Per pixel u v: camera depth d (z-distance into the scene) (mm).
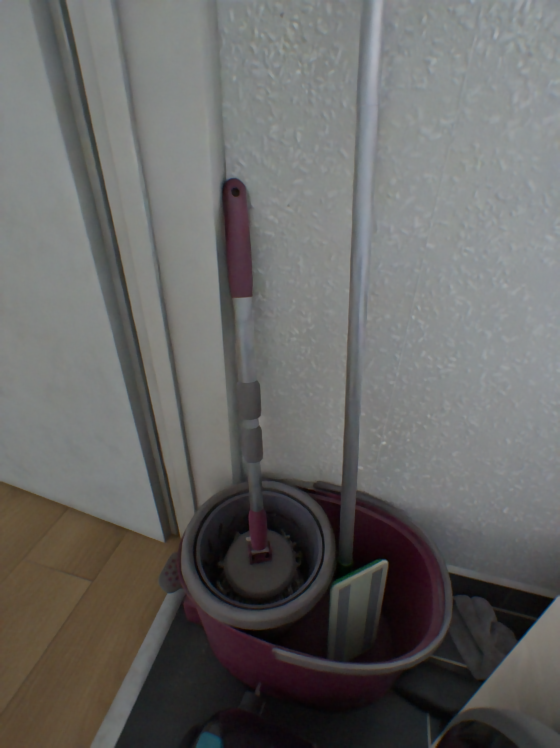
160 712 650
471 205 434
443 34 365
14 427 861
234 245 485
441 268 478
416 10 361
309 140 440
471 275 473
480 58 367
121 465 788
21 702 656
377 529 720
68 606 790
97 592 815
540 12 341
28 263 575
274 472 765
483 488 650
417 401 591
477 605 768
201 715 648
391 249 481
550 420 551
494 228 440
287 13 385
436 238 461
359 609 639
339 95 410
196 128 418
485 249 454
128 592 817
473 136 400
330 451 695
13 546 899
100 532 936
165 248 506
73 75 433
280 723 642
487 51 363
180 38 378
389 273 498
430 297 501
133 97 418
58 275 567
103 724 633
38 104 436
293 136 442
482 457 616
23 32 400
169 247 504
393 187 444
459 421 591
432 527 734
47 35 408
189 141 427
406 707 665
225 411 639
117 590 820
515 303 478
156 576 848
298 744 496
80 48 405
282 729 516
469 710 265
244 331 522
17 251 570
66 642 735
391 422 625
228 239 485
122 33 389
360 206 390
